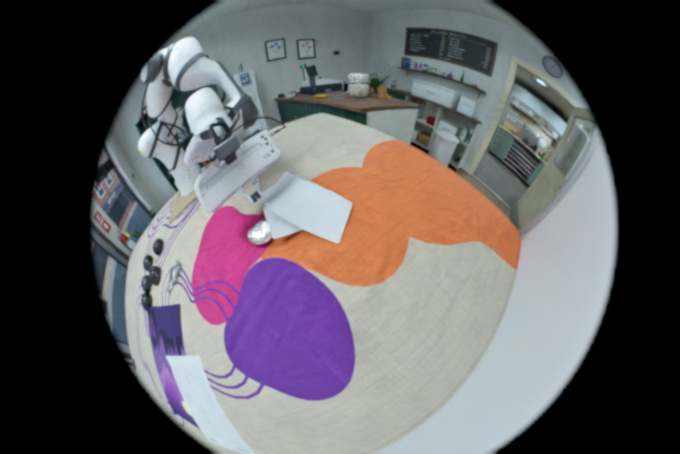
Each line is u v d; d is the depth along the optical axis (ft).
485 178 6.298
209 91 0.377
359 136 1.834
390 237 0.971
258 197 0.864
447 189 1.262
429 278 0.812
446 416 0.233
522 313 0.426
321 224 0.957
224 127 0.487
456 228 1.012
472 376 0.395
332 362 0.560
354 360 0.570
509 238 0.951
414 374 0.501
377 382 0.491
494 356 0.388
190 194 1.272
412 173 1.368
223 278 0.766
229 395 0.289
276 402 0.363
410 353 0.577
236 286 0.749
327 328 0.666
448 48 2.414
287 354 0.564
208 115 0.441
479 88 3.030
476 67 2.305
